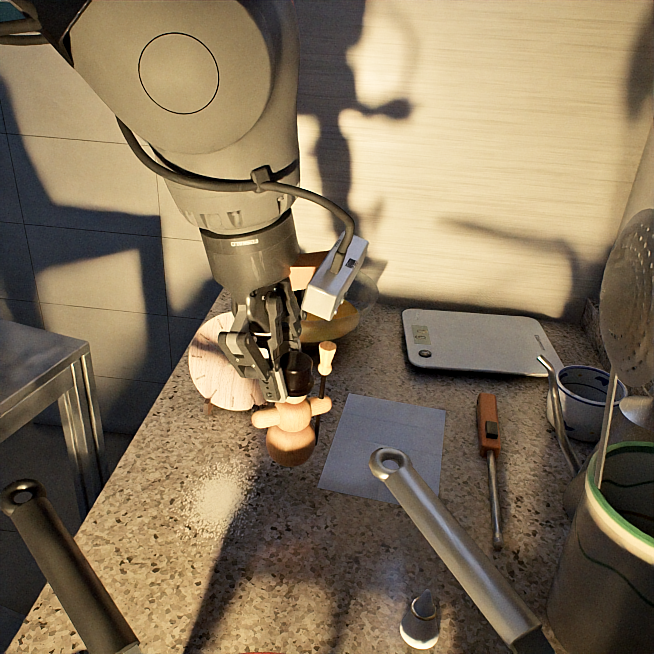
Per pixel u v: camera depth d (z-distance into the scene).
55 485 1.824
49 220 1.694
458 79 0.841
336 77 0.856
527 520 0.612
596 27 0.793
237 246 0.451
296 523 0.591
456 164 0.897
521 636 0.344
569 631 0.478
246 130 0.364
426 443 0.708
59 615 0.492
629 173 0.877
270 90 0.354
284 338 0.568
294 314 0.539
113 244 1.709
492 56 0.822
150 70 0.326
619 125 0.847
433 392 0.800
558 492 0.650
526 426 0.748
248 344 0.471
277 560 0.552
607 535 0.424
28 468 1.880
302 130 0.897
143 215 1.657
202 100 0.339
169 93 0.334
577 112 0.845
